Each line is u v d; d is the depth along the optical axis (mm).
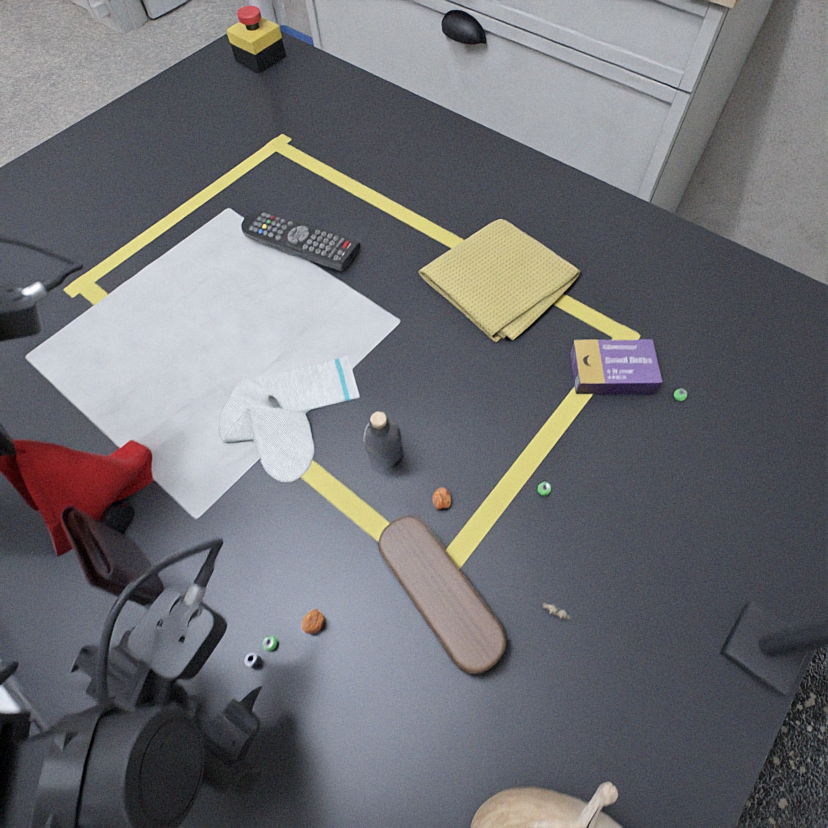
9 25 2499
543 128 1088
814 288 742
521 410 668
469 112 1177
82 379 707
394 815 482
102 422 676
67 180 892
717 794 482
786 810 1050
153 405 686
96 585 488
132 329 743
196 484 634
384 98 971
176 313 754
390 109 956
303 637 553
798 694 1141
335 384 688
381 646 547
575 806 422
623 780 489
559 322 728
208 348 722
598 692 522
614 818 476
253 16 964
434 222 823
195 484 634
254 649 549
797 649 476
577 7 891
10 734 300
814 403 660
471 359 705
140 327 744
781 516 597
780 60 1002
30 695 536
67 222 846
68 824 276
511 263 764
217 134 937
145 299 766
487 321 717
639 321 725
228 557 594
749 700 515
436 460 640
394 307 749
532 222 817
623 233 801
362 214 836
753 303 734
